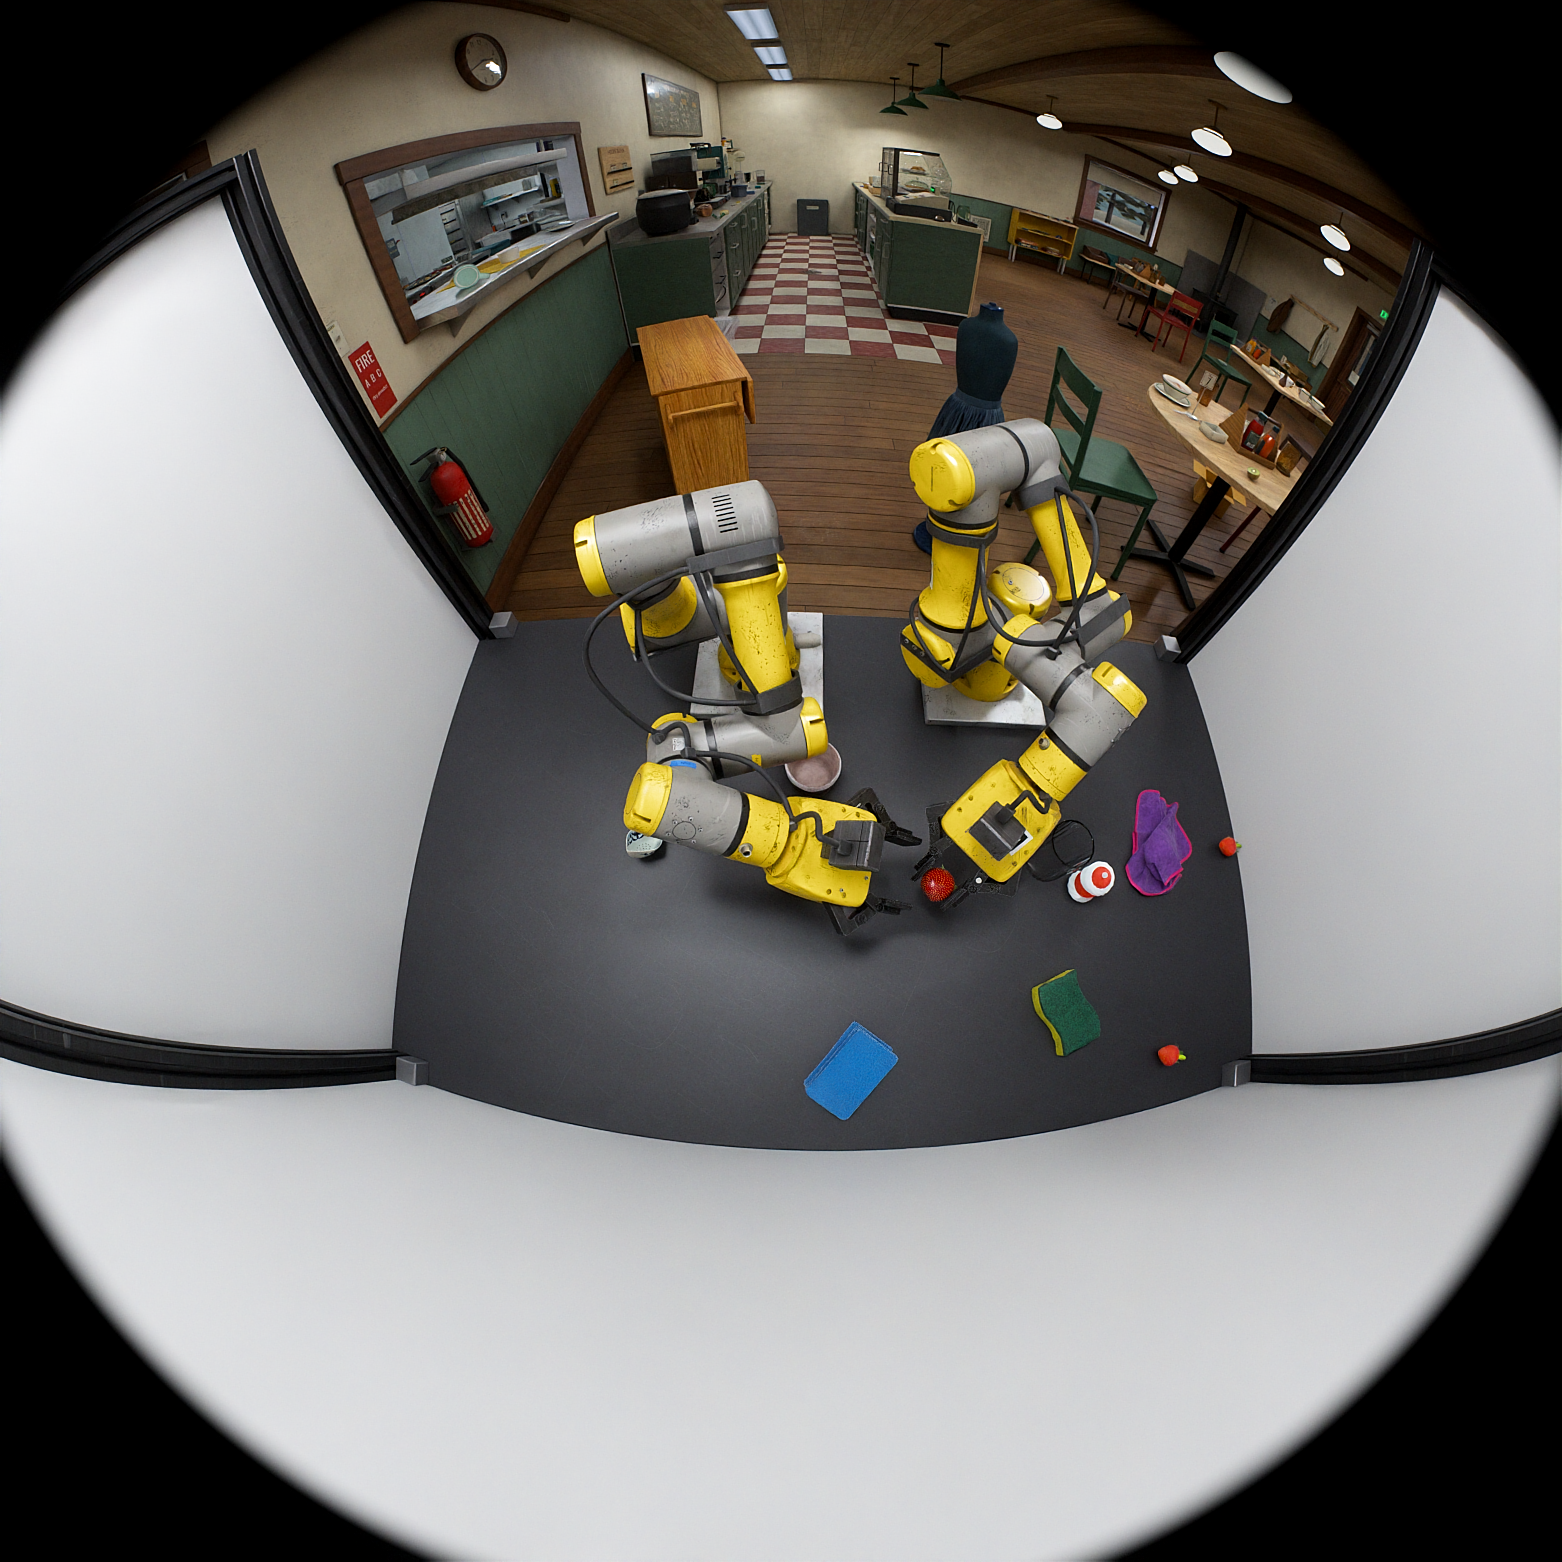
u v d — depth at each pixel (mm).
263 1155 206
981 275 3937
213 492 280
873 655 848
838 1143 569
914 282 2720
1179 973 619
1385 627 340
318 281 544
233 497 311
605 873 722
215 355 197
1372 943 352
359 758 602
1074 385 1252
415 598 696
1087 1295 173
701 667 828
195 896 312
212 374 207
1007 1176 419
